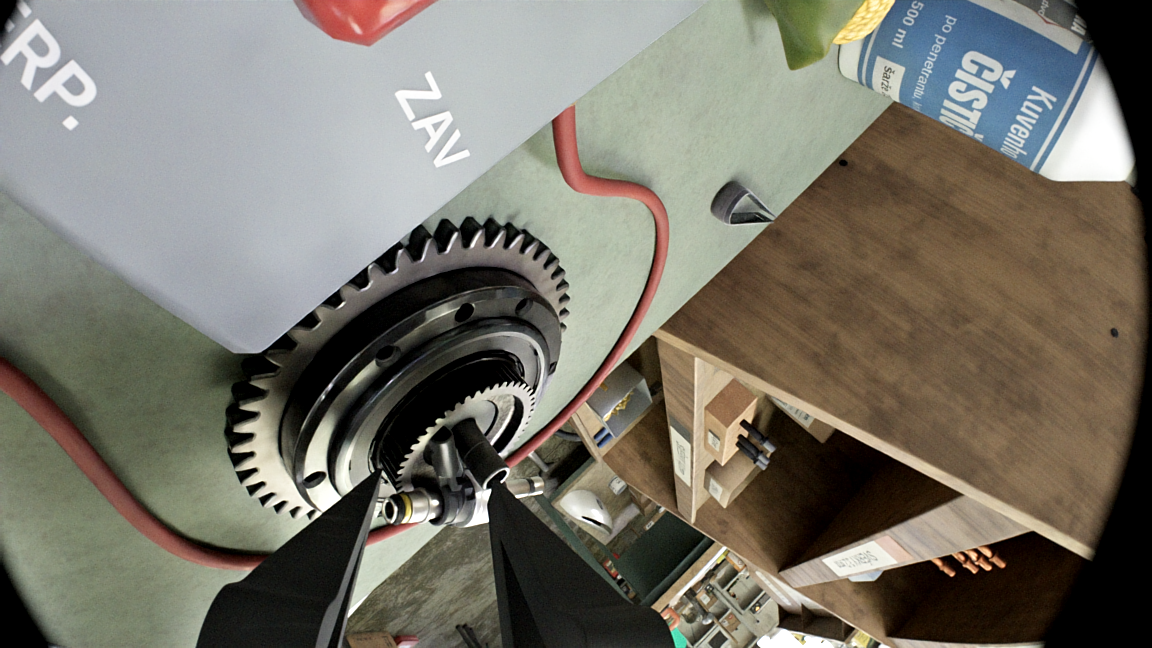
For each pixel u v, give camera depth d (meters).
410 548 0.303
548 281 0.214
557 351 0.224
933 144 0.417
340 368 0.151
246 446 0.159
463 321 0.169
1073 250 0.340
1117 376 0.289
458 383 0.173
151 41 0.052
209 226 0.069
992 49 0.218
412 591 2.576
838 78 0.303
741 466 0.852
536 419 0.309
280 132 0.068
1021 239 0.356
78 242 0.060
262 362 0.152
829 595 1.022
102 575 0.158
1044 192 0.369
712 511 1.166
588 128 0.188
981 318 0.337
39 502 0.128
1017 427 0.297
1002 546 0.812
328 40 0.065
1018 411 0.301
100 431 0.131
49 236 0.098
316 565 0.106
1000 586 0.701
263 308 0.082
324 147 0.073
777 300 0.382
